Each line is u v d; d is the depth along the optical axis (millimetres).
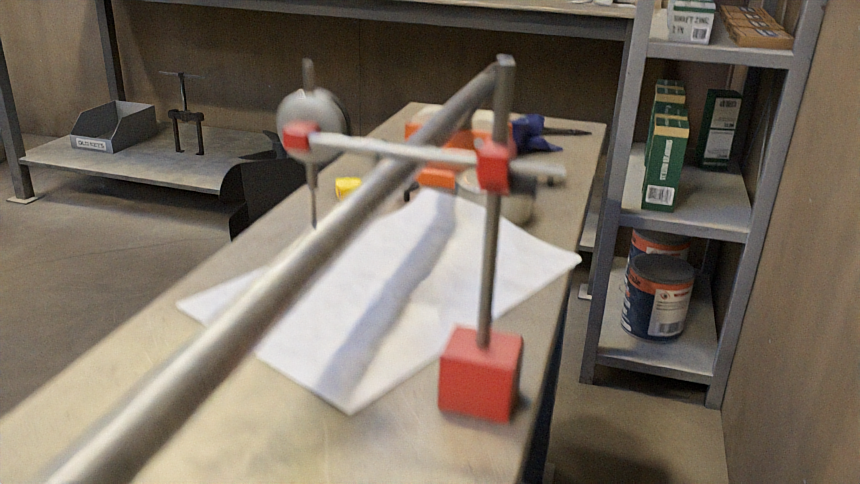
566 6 2032
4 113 2745
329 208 972
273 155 2828
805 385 1169
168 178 2697
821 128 1320
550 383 1464
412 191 978
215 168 2812
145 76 3350
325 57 3058
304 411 590
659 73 2706
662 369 1853
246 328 482
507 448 559
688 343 1952
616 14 1955
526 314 742
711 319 2070
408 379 634
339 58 3042
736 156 2147
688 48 1525
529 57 2817
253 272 798
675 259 1983
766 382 1424
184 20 3175
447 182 1050
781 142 1547
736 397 1681
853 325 995
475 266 830
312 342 678
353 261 830
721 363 1798
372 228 913
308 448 551
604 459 1676
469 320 724
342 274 802
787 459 1202
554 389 1469
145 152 2951
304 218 940
